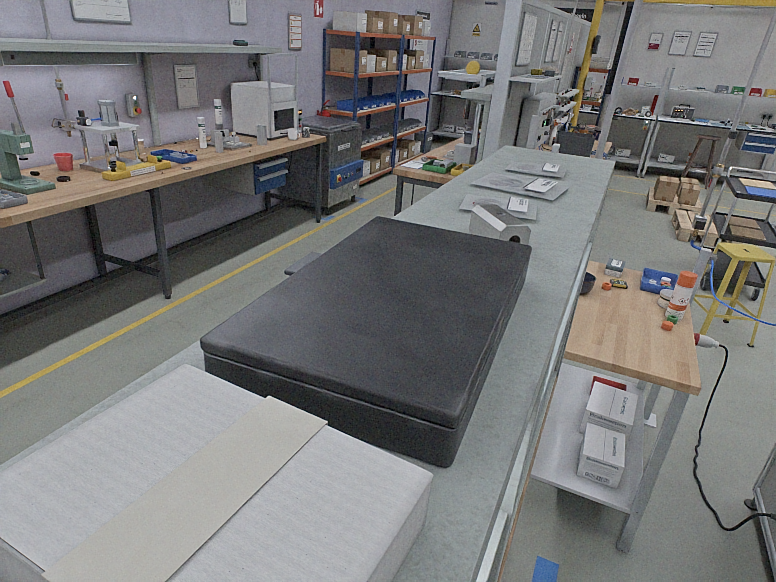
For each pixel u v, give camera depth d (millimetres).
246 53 4949
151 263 4333
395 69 6990
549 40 4530
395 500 288
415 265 567
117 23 3721
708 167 8179
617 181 8228
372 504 284
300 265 555
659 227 6235
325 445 321
